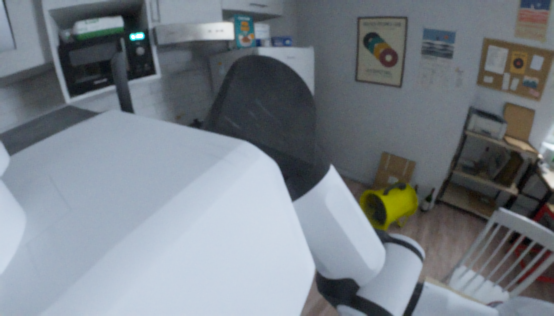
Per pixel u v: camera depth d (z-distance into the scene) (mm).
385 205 1377
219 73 1369
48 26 441
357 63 1729
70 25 645
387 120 1776
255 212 67
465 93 1156
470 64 1037
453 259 1197
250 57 163
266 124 148
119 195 51
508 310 108
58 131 92
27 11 372
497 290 571
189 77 1378
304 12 1854
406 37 1302
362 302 179
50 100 739
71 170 59
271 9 1306
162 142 82
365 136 2025
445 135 1410
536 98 968
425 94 1414
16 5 331
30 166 58
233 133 131
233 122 133
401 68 1466
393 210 1413
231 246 55
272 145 145
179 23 911
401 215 1462
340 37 1735
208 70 1479
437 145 1496
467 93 1144
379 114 1813
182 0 860
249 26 1233
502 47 1053
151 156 71
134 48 778
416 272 194
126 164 65
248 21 1210
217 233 54
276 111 158
